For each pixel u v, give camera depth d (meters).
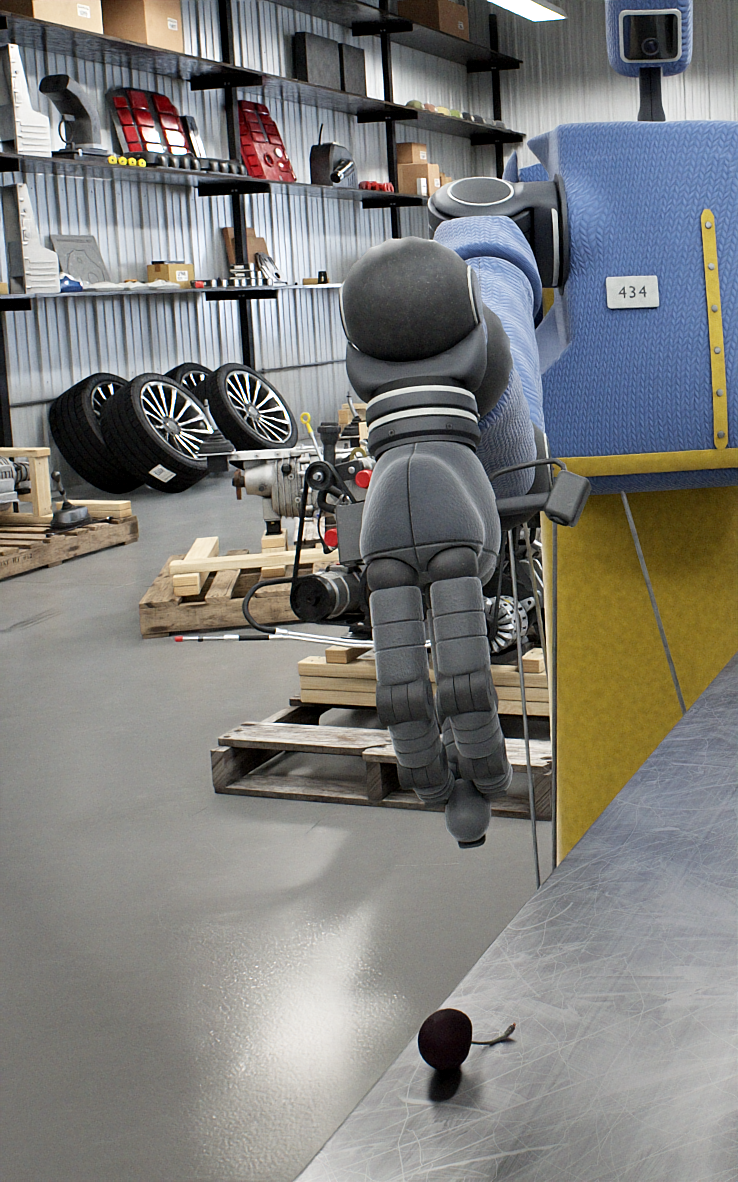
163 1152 1.959
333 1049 2.208
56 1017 2.336
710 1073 0.610
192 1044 2.237
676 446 1.701
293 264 11.018
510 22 14.179
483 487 0.696
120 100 8.889
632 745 1.973
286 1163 1.924
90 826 3.171
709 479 1.734
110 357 8.909
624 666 1.960
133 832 3.127
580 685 1.959
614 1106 0.588
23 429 8.167
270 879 2.852
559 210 1.693
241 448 8.919
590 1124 0.576
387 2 11.857
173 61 8.850
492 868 2.867
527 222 1.688
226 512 7.592
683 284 1.701
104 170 8.205
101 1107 2.072
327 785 3.328
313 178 10.728
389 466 0.674
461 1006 0.673
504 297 1.481
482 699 0.639
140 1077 2.148
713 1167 0.545
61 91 7.842
